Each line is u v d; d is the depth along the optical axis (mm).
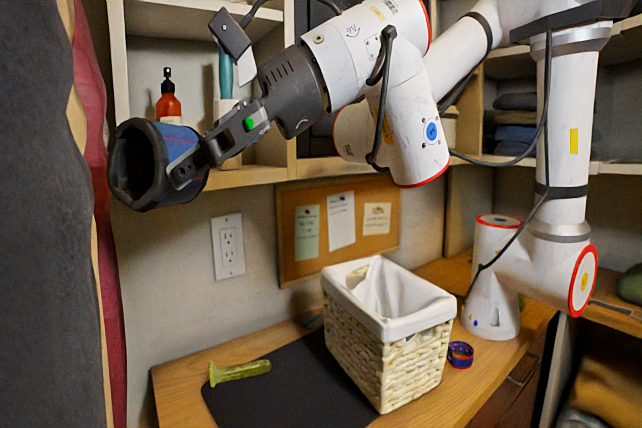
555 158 475
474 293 679
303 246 754
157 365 576
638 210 885
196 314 622
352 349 527
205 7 418
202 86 570
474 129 941
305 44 302
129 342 543
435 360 498
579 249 479
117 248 513
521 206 1210
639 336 651
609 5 391
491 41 516
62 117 176
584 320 1037
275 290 734
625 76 876
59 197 171
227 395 507
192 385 531
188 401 493
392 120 342
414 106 330
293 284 747
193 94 562
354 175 835
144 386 568
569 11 405
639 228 888
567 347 873
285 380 548
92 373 192
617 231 932
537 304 760
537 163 518
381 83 327
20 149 157
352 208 833
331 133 586
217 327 655
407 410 478
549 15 422
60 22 173
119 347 357
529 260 546
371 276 652
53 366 174
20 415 166
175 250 581
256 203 676
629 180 894
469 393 499
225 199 632
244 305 689
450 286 900
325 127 576
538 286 530
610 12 395
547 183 486
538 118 500
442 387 520
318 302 818
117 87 363
